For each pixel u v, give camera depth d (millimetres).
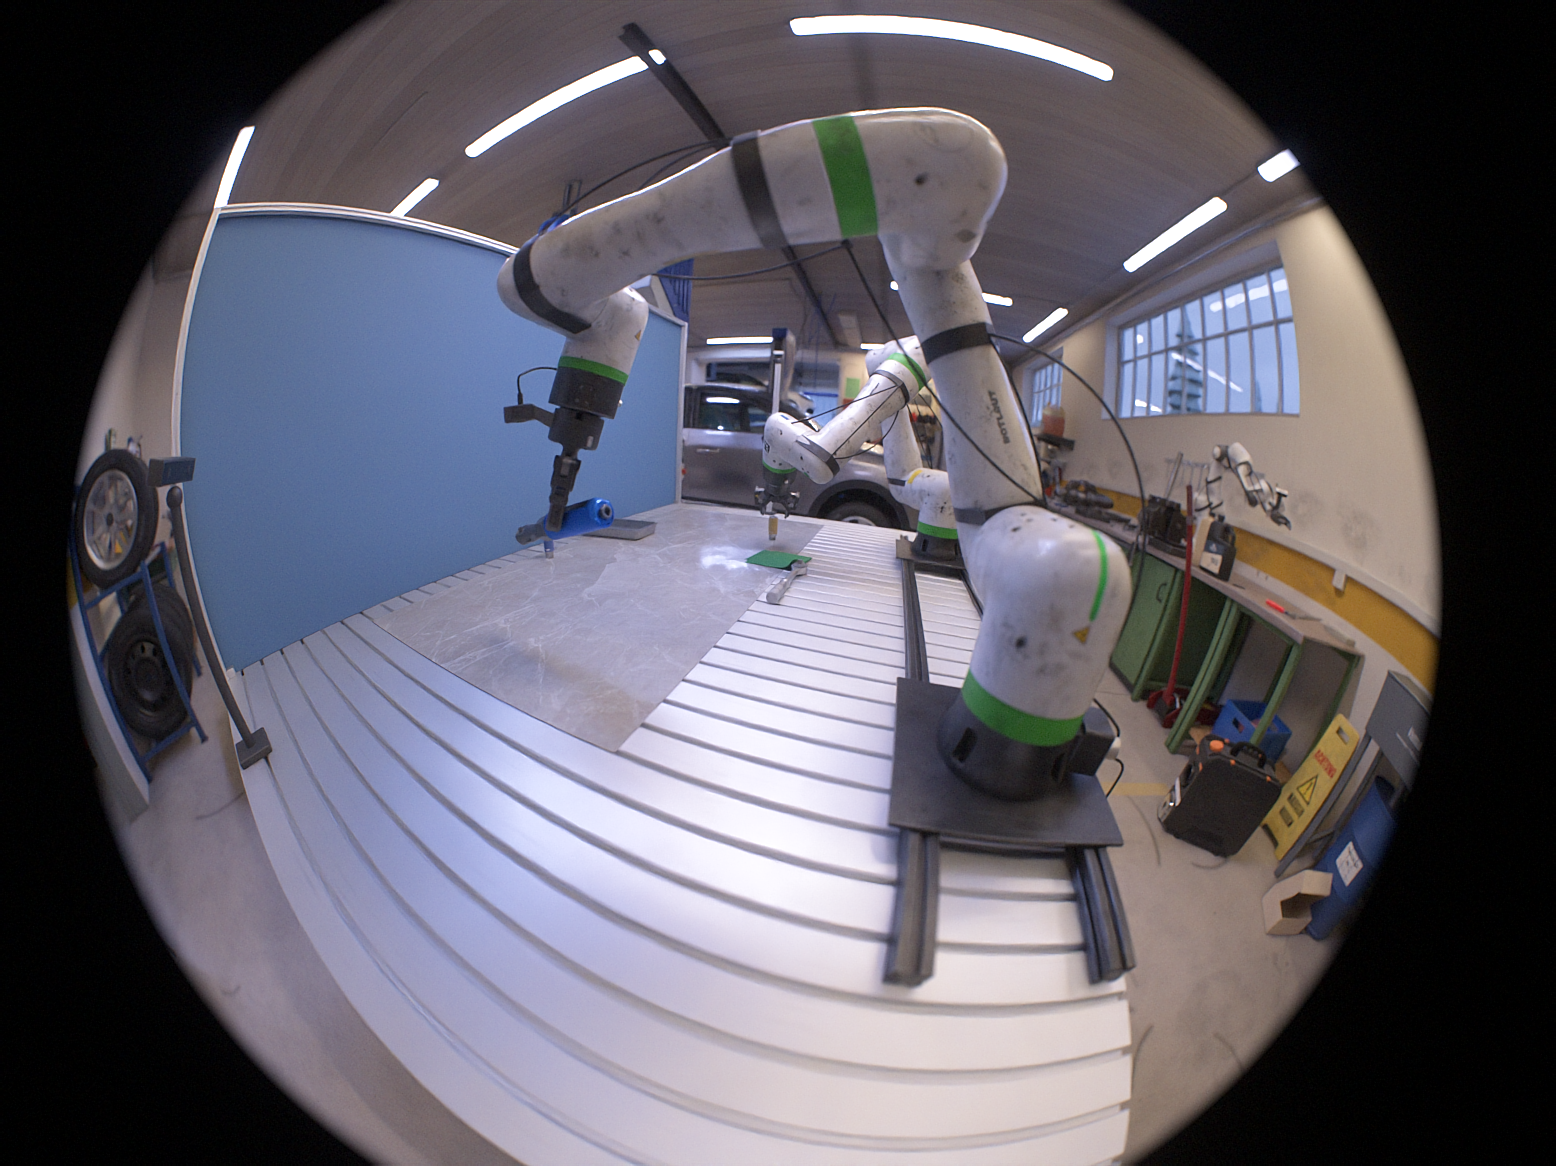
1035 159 1247
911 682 506
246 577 350
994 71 642
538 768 366
